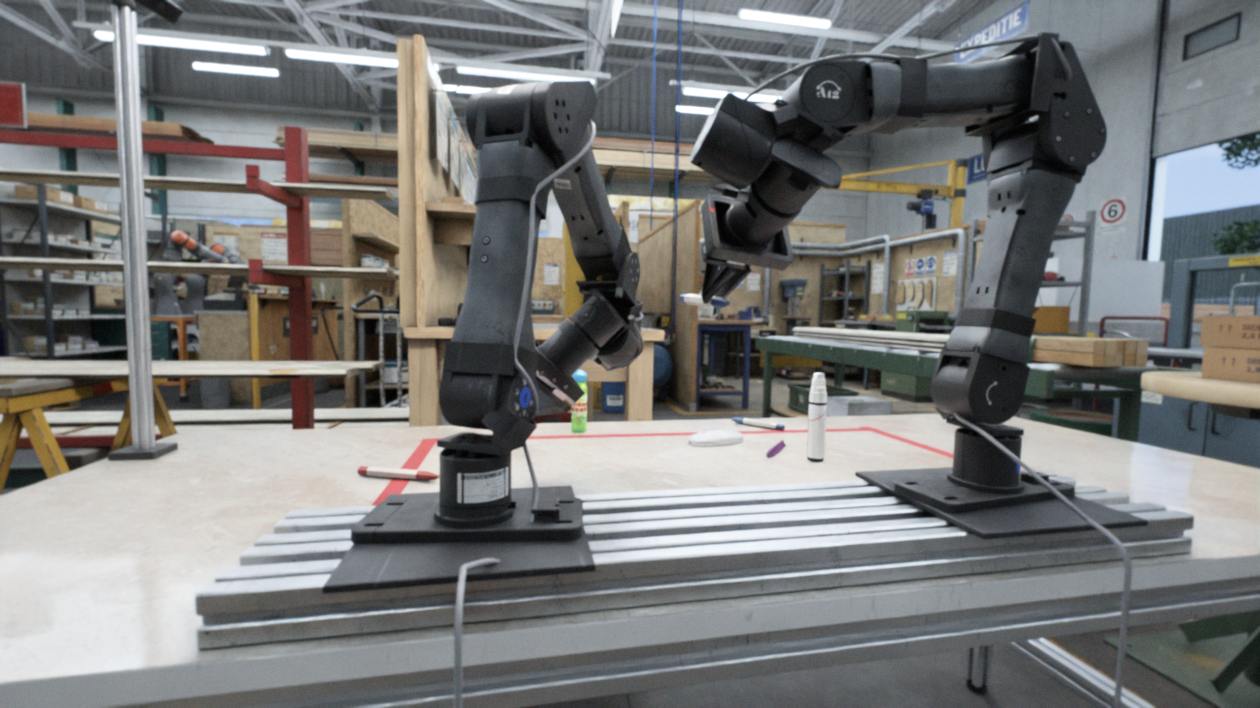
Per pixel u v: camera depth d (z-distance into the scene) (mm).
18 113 1839
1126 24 8805
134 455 803
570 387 684
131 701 344
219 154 1960
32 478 2039
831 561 466
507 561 401
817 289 8556
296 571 393
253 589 367
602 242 655
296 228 2009
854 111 510
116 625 389
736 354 7907
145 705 355
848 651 466
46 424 1298
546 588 415
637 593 424
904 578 475
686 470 803
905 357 2340
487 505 444
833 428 1127
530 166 477
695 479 760
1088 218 3851
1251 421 2550
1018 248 540
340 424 2580
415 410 1387
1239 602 561
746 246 575
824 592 454
